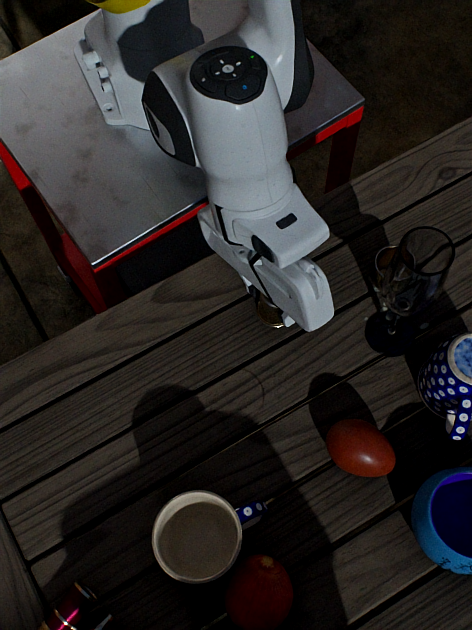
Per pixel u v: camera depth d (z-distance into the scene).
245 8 1.171
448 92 1.959
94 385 0.899
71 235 1.019
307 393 0.887
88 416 0.884
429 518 0.765
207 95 0.655
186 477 0.852
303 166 1.882
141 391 0.894
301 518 0.831
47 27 2.081
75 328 0.927
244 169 0.695
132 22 0.919
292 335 0.924
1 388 0.899
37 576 0.815
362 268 0.951
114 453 0.864
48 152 1.074
